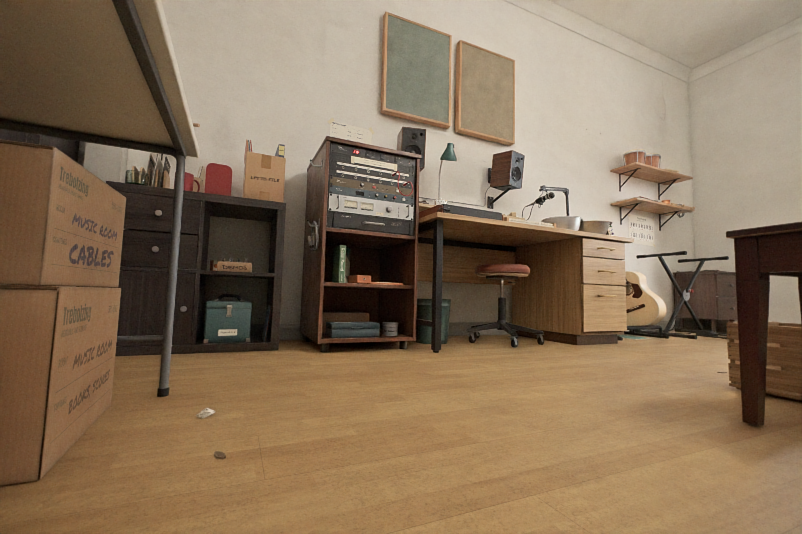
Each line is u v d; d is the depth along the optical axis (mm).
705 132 4120
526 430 823
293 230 2316
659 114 4031
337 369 1425
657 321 2924
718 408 1035
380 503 520
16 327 552
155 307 1645
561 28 3464
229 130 2197
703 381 1386
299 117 2377
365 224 1924
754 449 750
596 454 705
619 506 529
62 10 545
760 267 896
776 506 540
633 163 3413
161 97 744
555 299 2536
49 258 595
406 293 2096
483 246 2795
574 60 3511
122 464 614
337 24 2527
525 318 2786
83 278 714
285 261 2284
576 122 3468
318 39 2464
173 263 1038
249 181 1863
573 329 2388
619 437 796
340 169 1889
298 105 2380
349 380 1250
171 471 595
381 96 2605
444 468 631
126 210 1623
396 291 2227
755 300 899
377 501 525
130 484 553
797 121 3438
